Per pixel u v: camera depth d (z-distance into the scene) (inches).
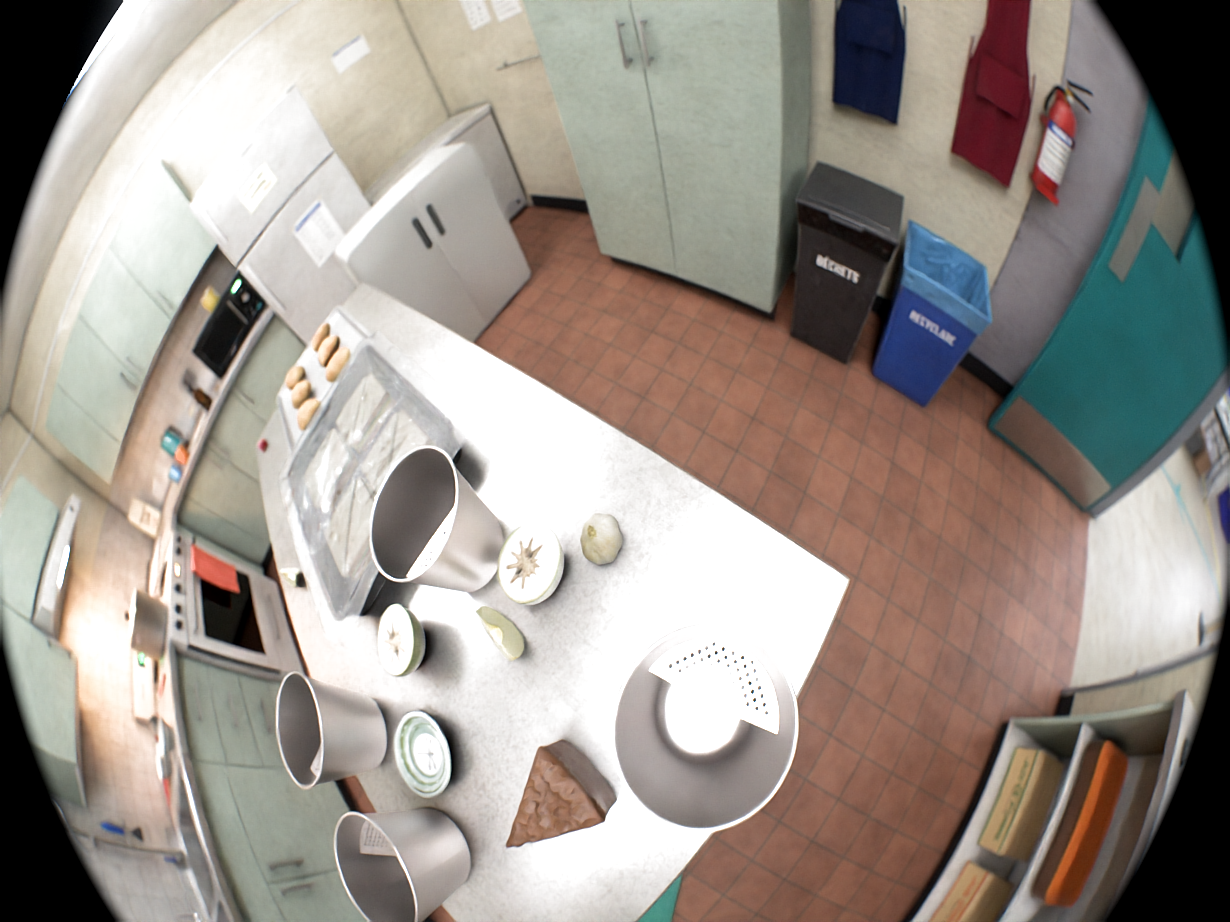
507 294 80.50
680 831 10.66
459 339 24.67
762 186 40.36
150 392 38.71
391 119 69.56
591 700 13.64
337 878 26.04
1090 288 13.12
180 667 25.75
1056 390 25.55
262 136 31.97
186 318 43.86
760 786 7.69
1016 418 35.29
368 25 45.99
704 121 37.61
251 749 30.76
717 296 66.91
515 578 14.70
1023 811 12.74
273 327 56.22
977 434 42.54
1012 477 37.49
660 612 14.41
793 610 13.02
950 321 33.49
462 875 10.22
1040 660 25.04
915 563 39.92
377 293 33.22
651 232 60.95
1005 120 14.65
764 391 56.64
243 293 48.47
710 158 41.91
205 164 31.53
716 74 30.98
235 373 50.29
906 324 40.14
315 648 17.84
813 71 32.24
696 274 62.26
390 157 76.07
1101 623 18.59
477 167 58.48
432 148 68.12
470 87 70.05
